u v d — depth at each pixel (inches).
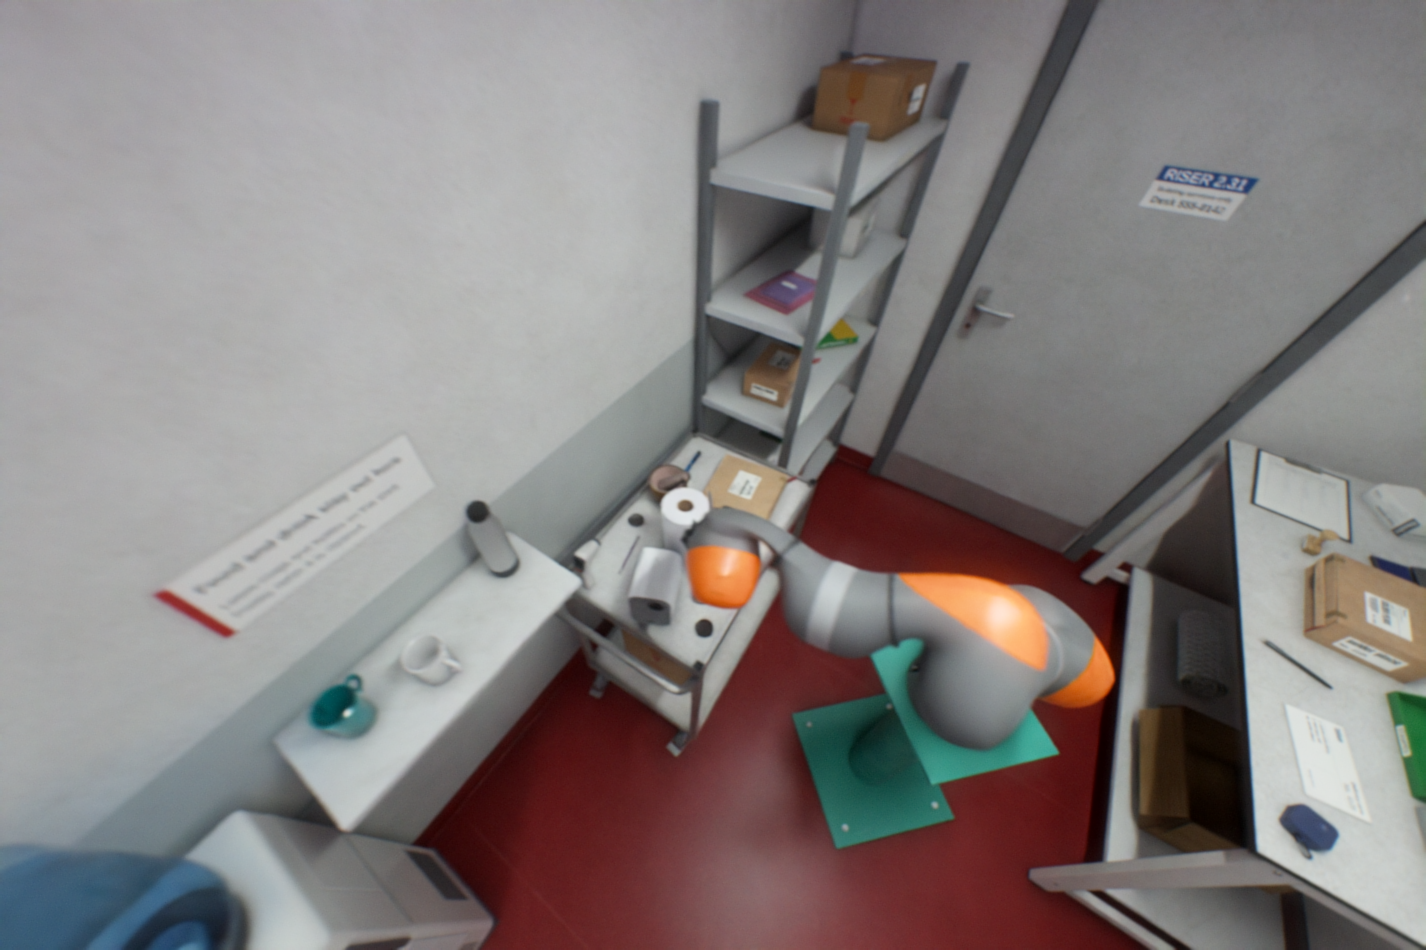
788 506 63.76
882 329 88.43
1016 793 69.07
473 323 36.64
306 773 36.25
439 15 26.53
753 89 52.81
